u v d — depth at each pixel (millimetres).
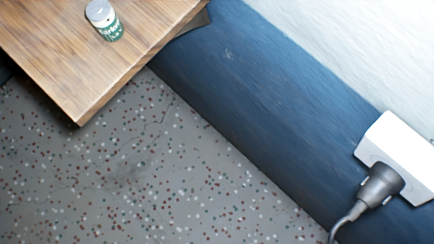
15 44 572
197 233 1547
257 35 621
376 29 398
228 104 1120
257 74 756
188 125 1639
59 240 1588
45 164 1659
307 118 736
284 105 776
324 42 490
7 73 1622
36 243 1594
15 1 587
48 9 579
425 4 328
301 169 1063
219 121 1424
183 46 1005
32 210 1623
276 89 741
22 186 1648
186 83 1344
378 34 402
